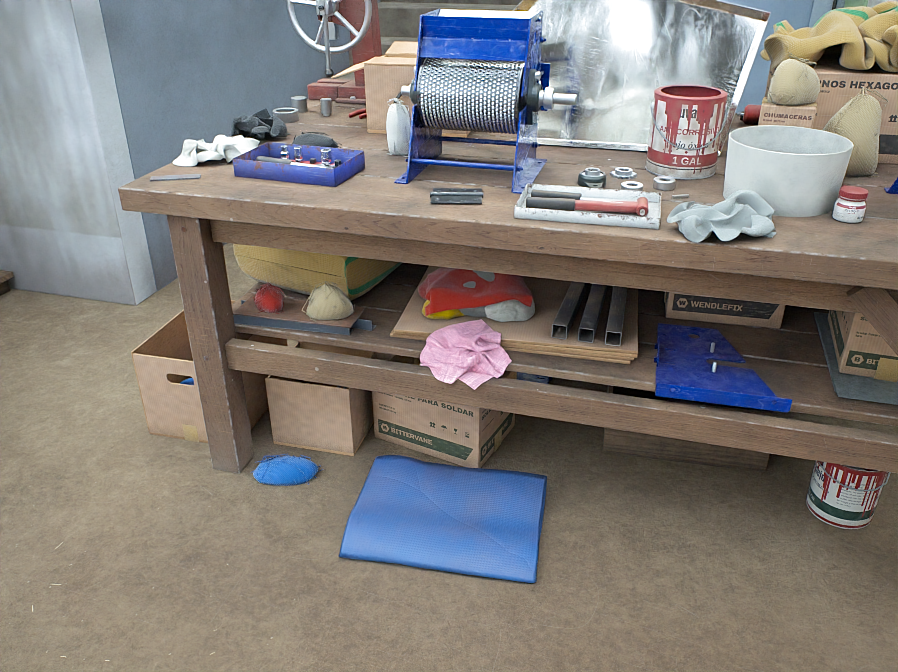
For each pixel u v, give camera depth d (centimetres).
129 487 220.5
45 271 328.5
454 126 188.8
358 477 223.7
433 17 181.8
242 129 222.9
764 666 166.7
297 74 432.1
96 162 295.8
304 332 208.3
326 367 201.5
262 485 220.8
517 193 180.8
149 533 204.0
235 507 212.7
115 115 296.8
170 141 331.1
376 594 185.1
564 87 219.3
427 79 183.1
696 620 177.6
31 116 294.7
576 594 184.7
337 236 185.2
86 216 308.9
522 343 197.3
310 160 199.8
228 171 198.2
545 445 236.5
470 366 193.7
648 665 167.1
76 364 281.3
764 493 216.3
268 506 213.0
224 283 204.1
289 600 183.7
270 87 405.6
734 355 195.1
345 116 251.5
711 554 195.9
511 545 194.0
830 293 158.4
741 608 180.6
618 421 184.0
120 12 292.3
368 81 225.2
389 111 205.6
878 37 191.7
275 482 219.7
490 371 191.9
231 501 214.9
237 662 168.5
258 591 186.2
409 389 197.2
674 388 177.8
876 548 197.3
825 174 161.4
